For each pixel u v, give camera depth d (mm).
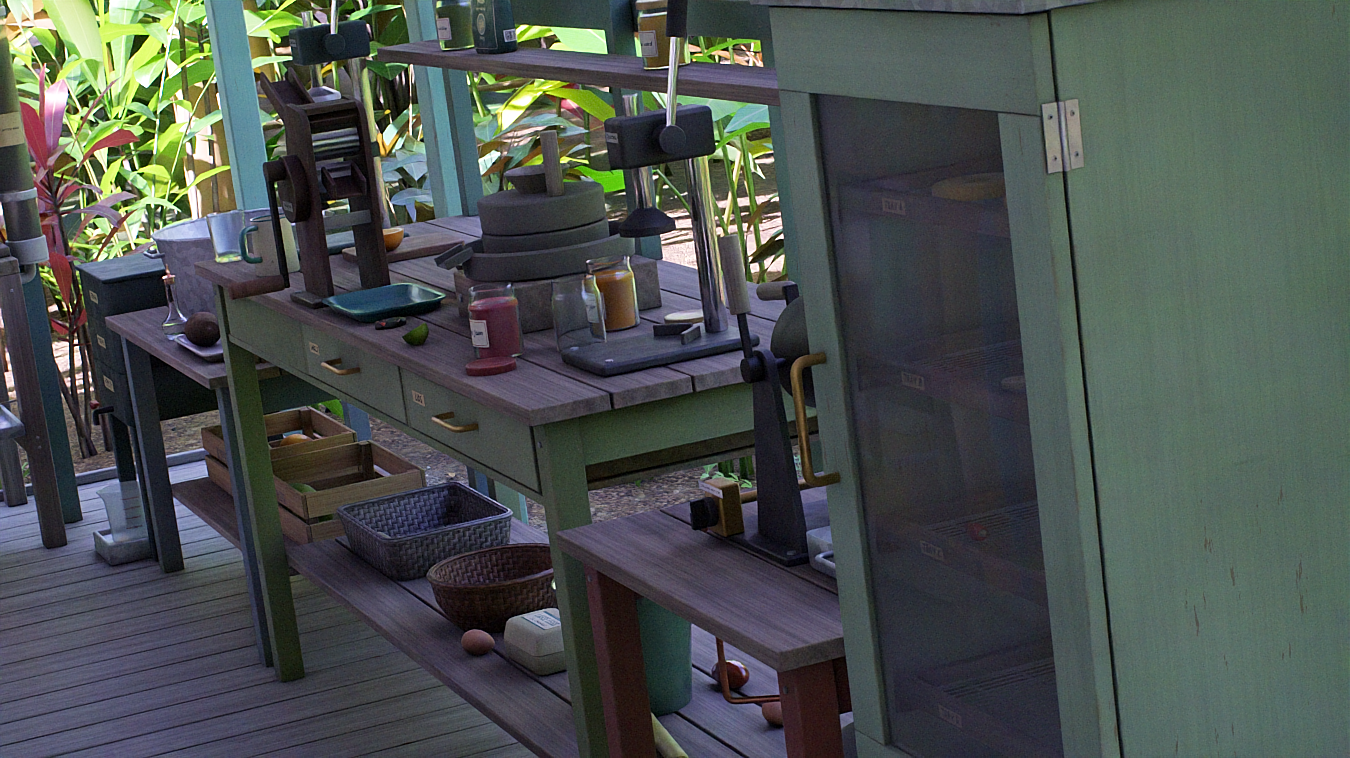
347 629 5894
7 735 5457
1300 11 2468
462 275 4379
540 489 3782
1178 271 2457
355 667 5611
